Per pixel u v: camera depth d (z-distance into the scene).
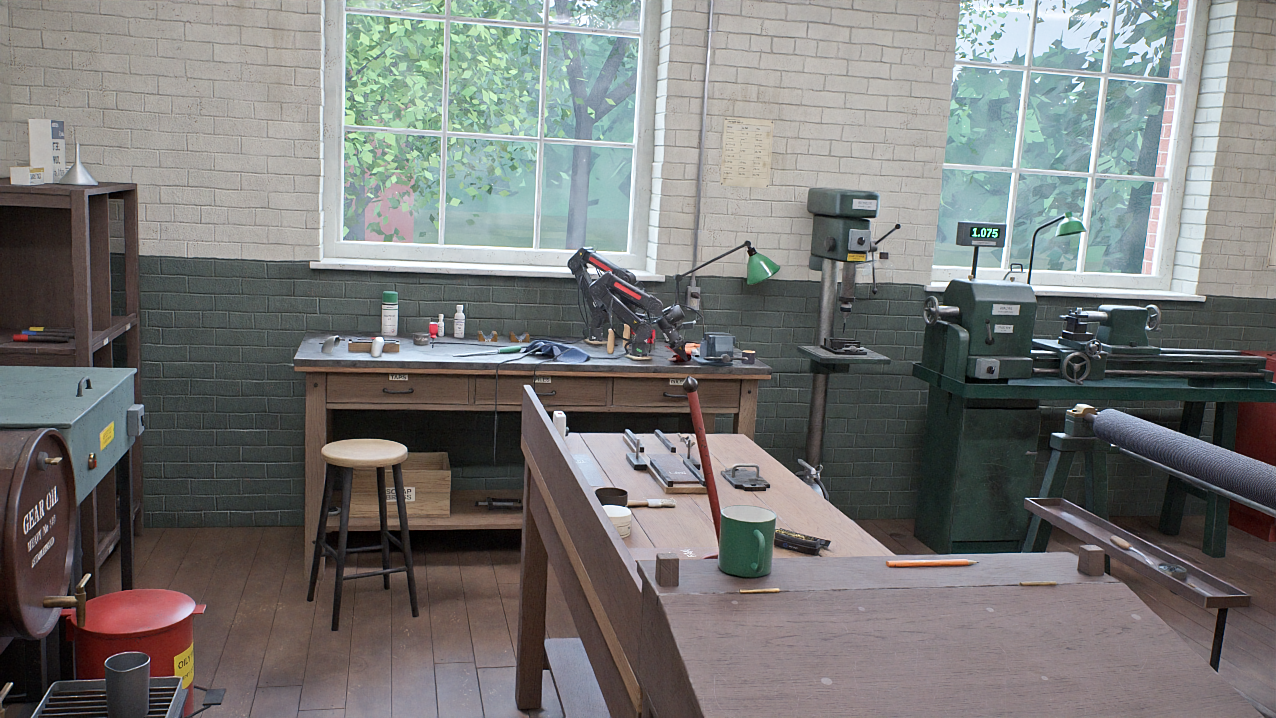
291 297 4.855
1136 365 5.192
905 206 5.386
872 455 5.594
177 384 4.821
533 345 4.598
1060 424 5.792
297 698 3.466
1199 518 6.024
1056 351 5.074
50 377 3.555
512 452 5.195
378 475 4.204
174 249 4.718
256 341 4.858
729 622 1.556
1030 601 1.688
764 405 5.420
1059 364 5.104
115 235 4.659
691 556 2.402
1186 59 5.803
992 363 4.875
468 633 4.015
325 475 4.383
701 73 5.057
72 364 3.890
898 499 5.671
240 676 3.588
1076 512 3.806
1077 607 1.685
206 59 4.609
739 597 1.617
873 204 4.796
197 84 4.619
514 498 4.929
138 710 2.687
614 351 4.795
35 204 3.772
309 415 4.295
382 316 4.842
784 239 5.286
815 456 5.268
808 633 1.551
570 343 4.921
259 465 4.959
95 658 2.932
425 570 4.601
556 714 3.463
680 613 1.564
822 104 5.204
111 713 2.674
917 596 1.668
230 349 4.841
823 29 5.140
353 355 4.335
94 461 3.230
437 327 4.577
